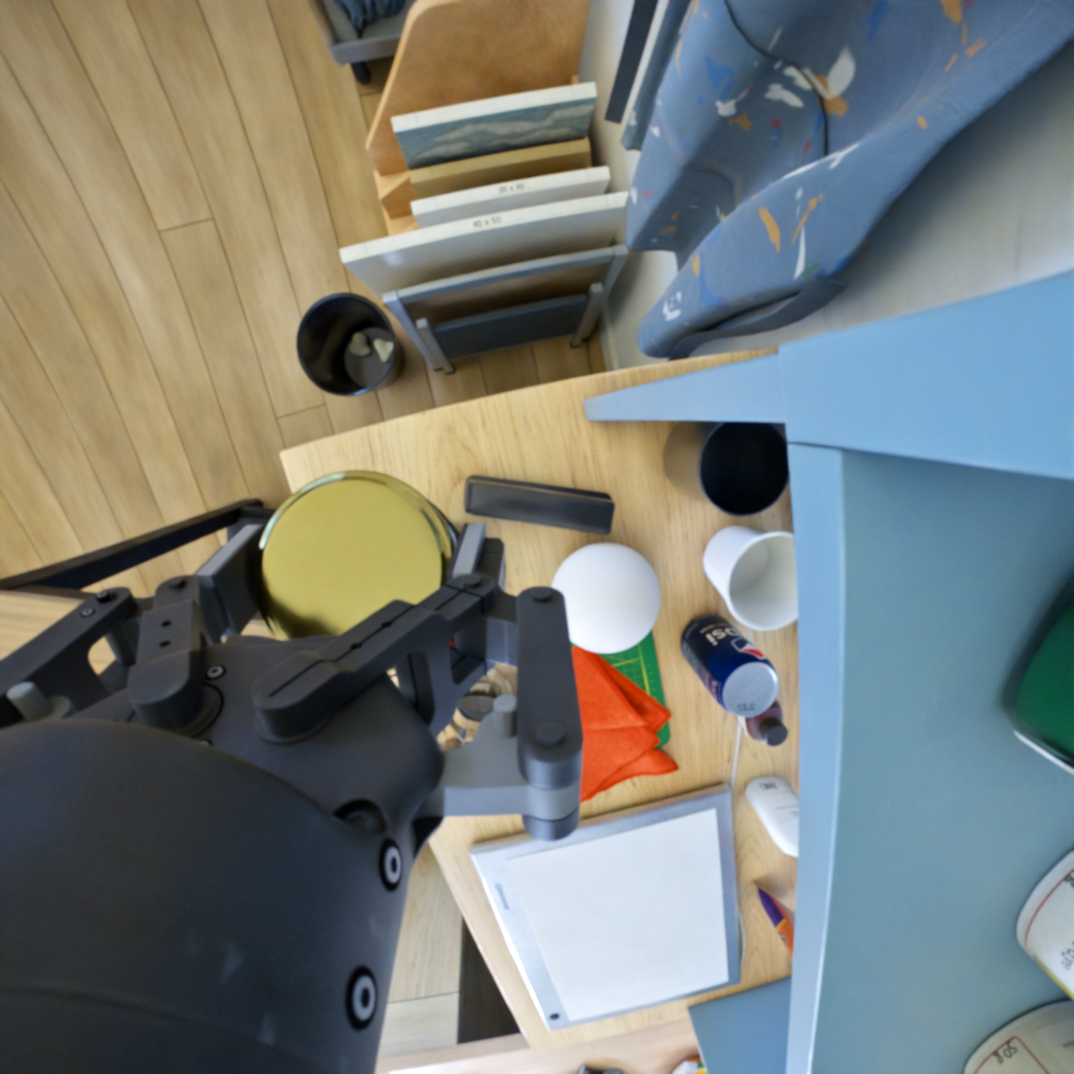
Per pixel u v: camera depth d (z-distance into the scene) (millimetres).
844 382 75
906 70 241
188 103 922
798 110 320
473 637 142
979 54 197
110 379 1077
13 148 917
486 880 636
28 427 1087
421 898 1335
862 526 88
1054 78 205
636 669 573
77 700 114
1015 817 125
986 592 97
